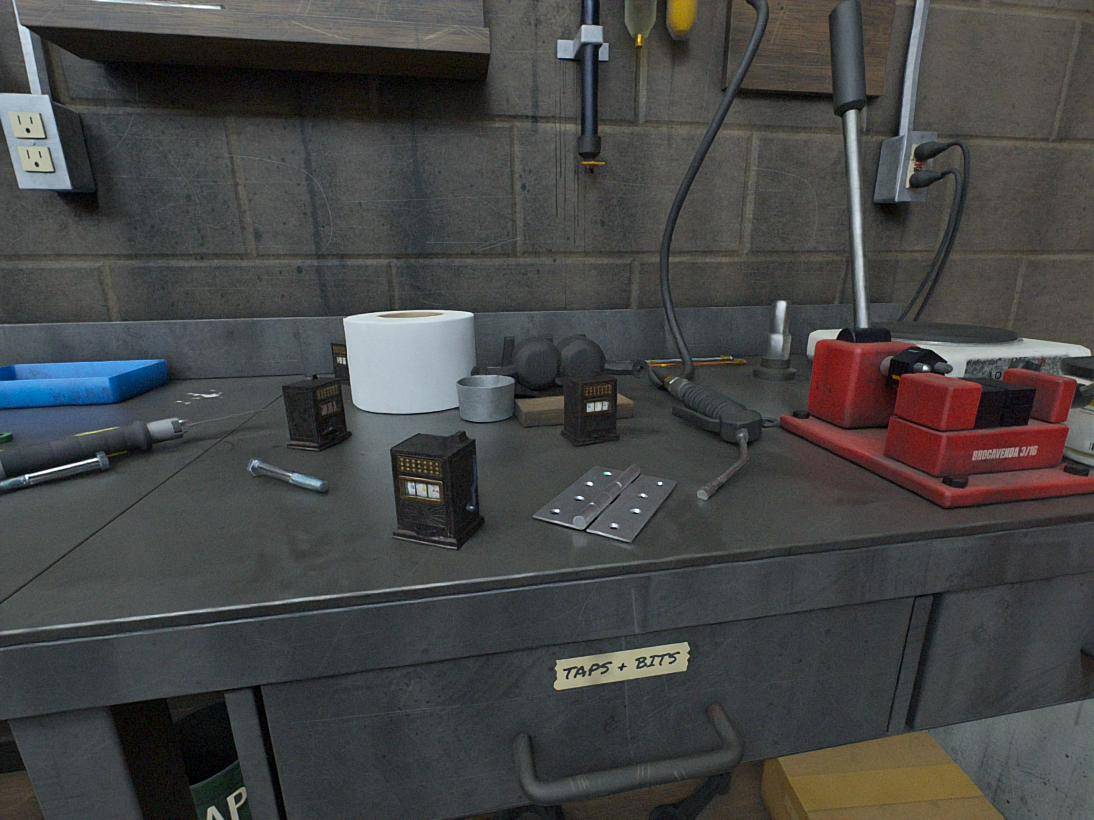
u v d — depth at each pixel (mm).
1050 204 1007
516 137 808
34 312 754
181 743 813
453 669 302
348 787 311
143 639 255
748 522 339
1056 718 775
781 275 947
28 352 743
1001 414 375
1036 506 358
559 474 420
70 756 297
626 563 295
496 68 776
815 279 961
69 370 744
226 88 723
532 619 293
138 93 707
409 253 824
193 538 325
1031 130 958
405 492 315
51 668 251
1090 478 371
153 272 767
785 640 342
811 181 909
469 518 326
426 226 817
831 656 354
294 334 800
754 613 321
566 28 778
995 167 965
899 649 364
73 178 682
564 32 779
